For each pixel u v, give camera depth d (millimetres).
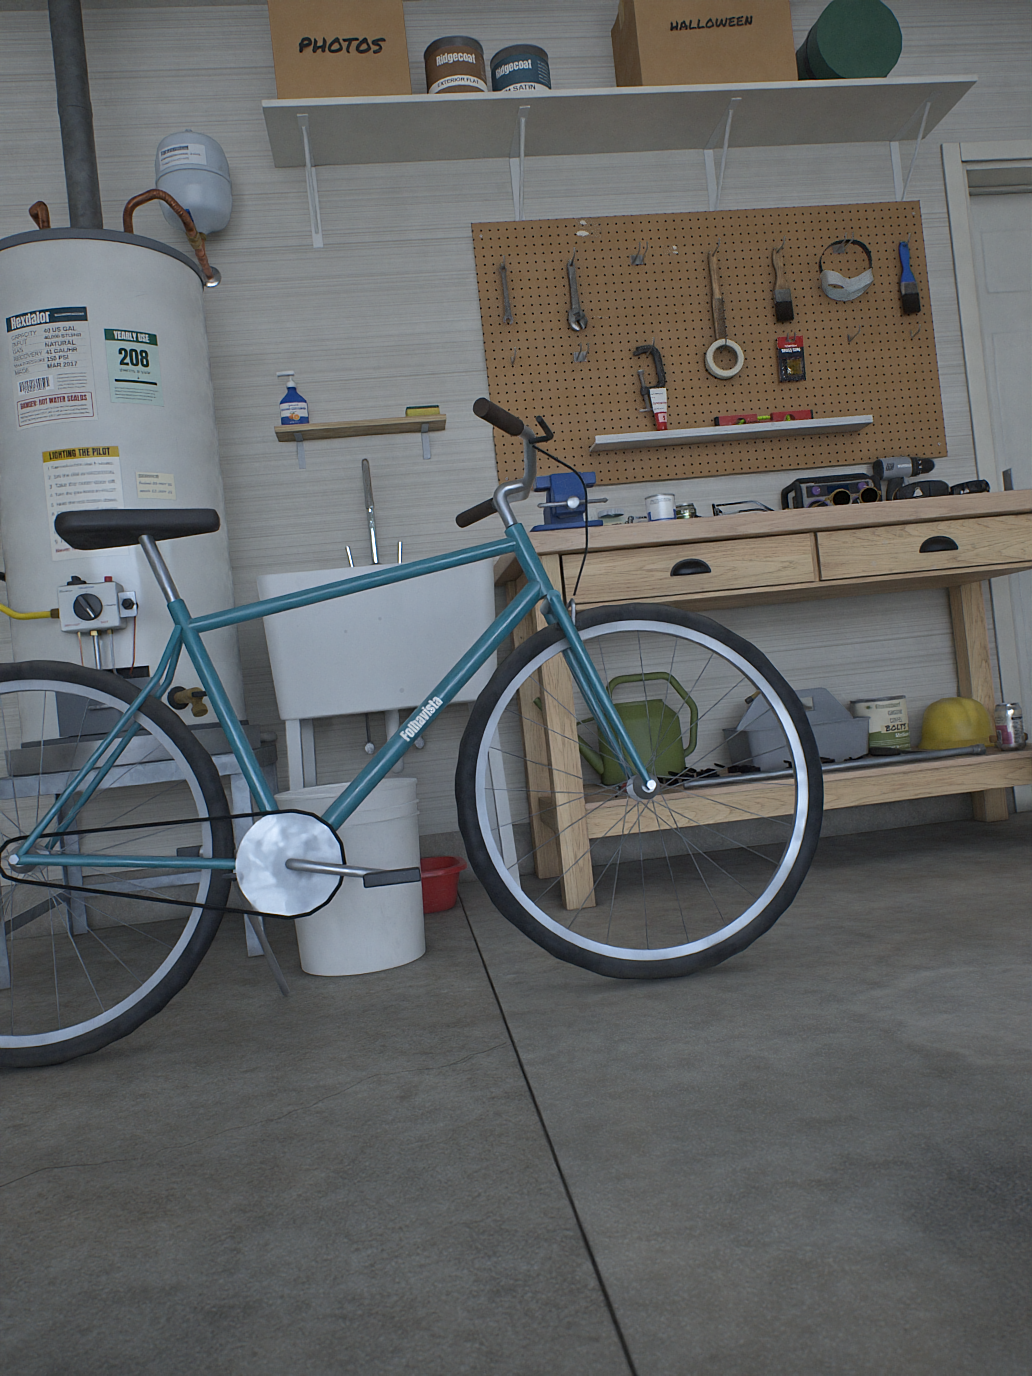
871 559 2634
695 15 2930
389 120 2880
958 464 3290
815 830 1884
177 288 2544
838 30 2974
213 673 1822
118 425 2409
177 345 2525
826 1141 1139
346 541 3060
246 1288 965
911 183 3294
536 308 3117
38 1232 1122
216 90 3048
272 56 3069
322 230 3074
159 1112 1444
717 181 3219
